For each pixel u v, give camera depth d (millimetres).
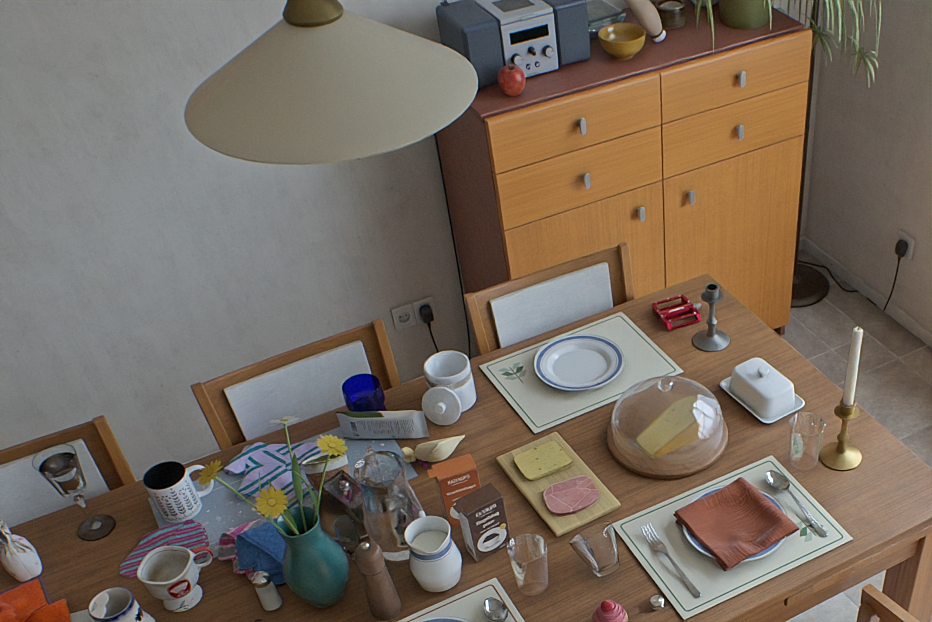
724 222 3266
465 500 1966
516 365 2454
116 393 3044
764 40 2943
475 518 1965
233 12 2588
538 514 2129
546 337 2534
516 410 2344
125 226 2769
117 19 2469
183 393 3155
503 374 2432
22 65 2428
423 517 1949
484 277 3190
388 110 1359
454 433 2302
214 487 2196
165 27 2532
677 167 3038
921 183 3439
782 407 2311
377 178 3054
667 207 3110
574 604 1968
